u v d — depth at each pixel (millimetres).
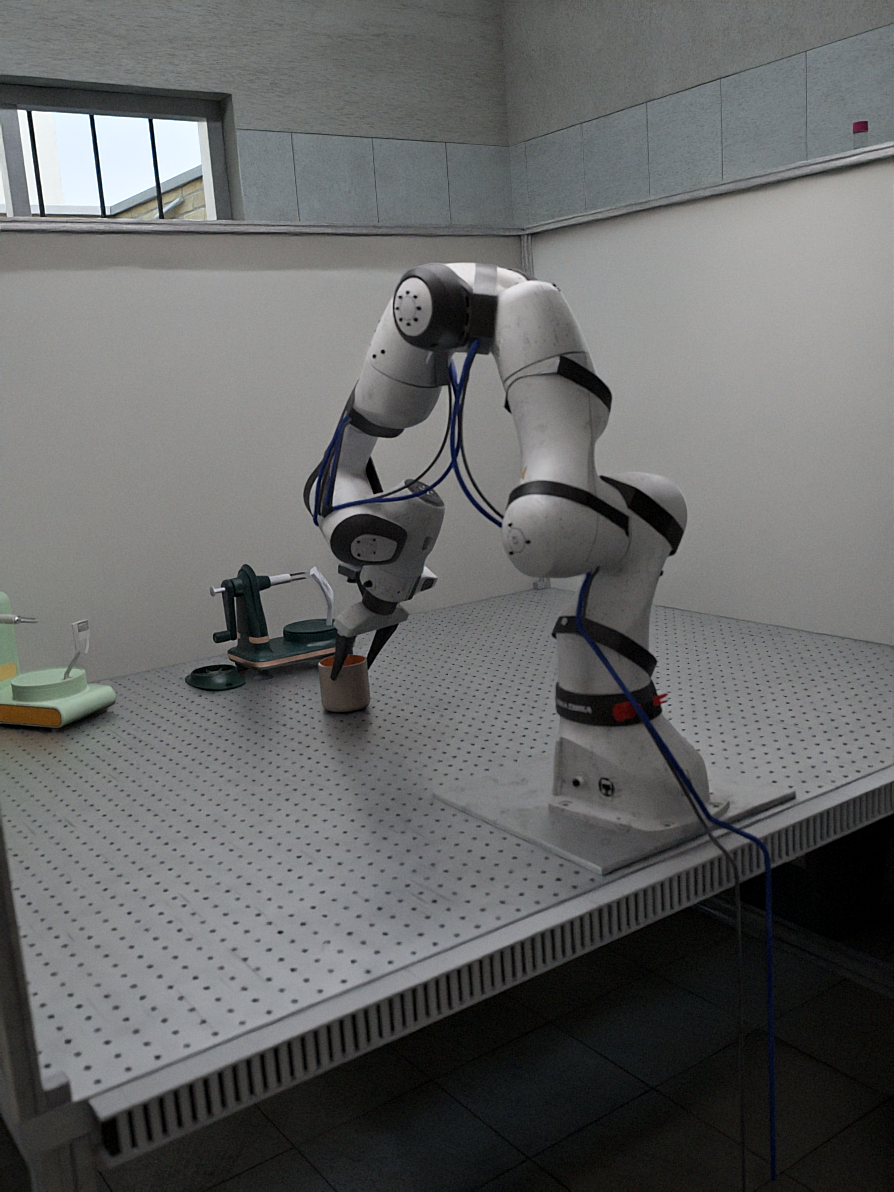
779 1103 2114
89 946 1134
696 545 2377
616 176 3144
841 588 2102
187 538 2258
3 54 2638
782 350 2119
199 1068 923
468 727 1743
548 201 3381
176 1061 932
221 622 2321
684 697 1818
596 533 1281
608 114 3133
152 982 1056
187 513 2251
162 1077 914
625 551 1326
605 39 3092
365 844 1337
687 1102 2135
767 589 2243
